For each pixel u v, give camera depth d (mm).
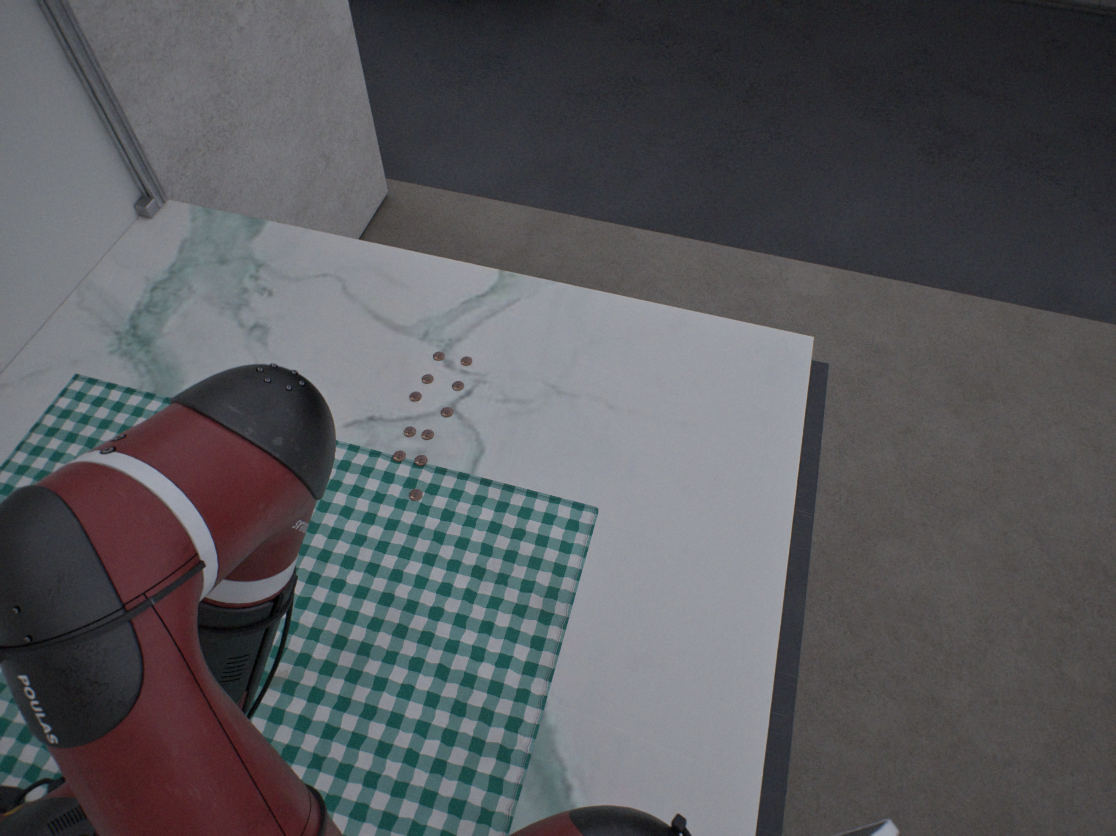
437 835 870
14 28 1120
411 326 1308
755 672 981
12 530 351
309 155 2096
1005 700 1708
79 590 349
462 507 1110
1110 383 2228
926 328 2340
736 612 1027
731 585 1048
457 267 1390
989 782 1611
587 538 1085
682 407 1219
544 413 1208
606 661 987
